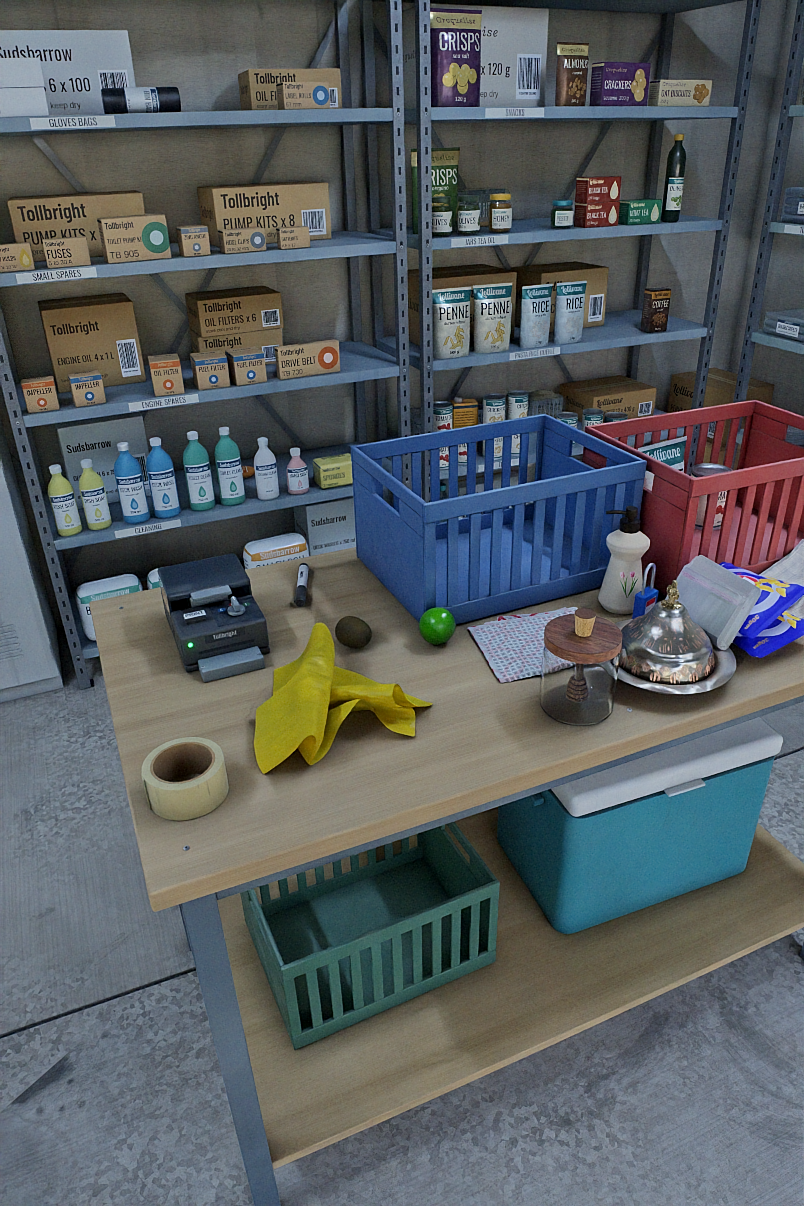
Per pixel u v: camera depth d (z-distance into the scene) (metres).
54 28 2.248
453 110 2.338
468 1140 1.441
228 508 2.619
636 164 3.127
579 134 2.985
